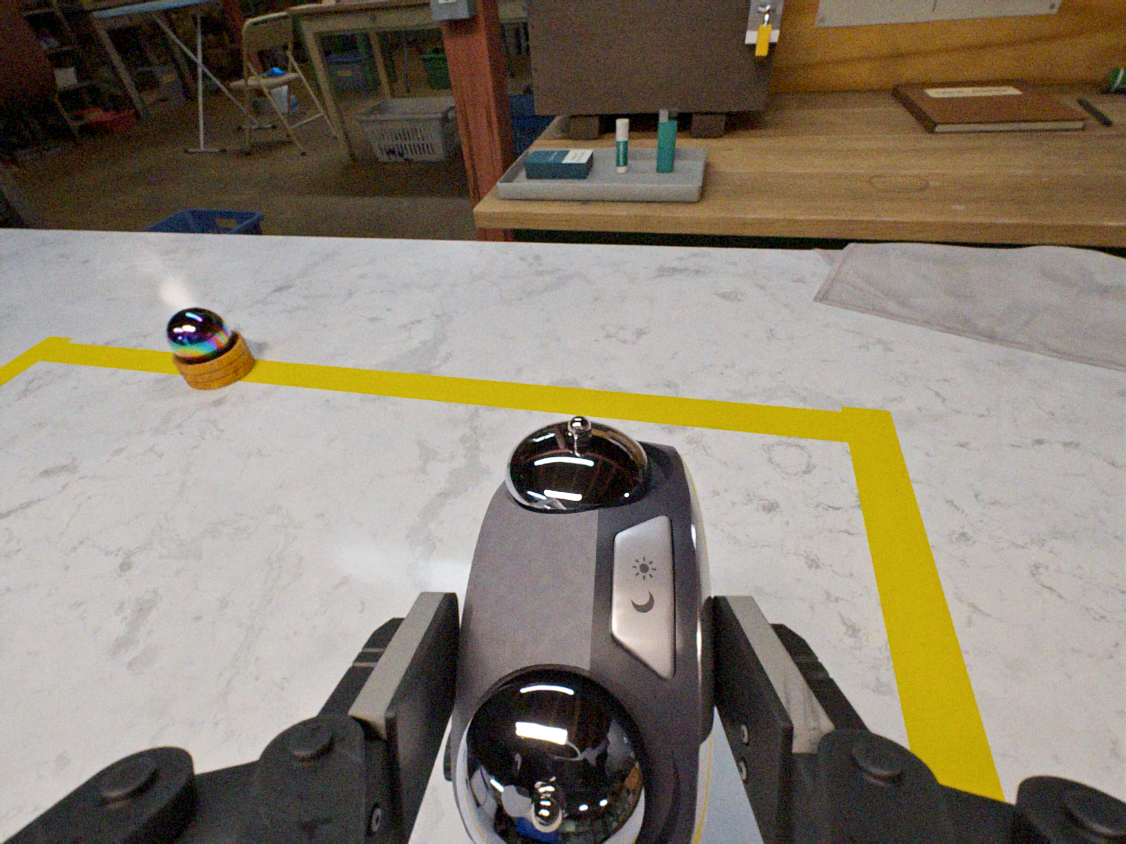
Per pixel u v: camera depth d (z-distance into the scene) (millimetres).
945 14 899
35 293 668
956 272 516
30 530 378
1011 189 628
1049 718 243
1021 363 421
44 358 550
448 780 124
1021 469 346
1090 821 53
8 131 4613
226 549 351
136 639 309
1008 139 749
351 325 548
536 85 867
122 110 4957
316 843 54
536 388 448
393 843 77
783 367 441
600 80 839
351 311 569
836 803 57
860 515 330
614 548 102
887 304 494
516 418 422
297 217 2890
